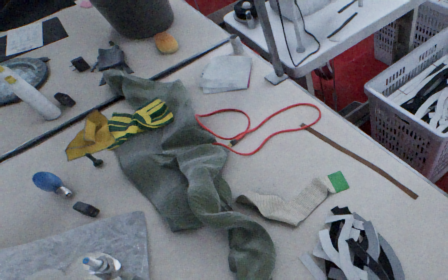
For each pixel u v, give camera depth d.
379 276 0.591
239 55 1.009
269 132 0.852
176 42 1.019
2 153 0.855
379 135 1.634
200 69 0.985
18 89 0.812
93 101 0.937
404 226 0.705
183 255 0.694
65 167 0.824
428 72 1.501
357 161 0.795
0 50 1.068
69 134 0.878
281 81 0.939
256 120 0.874
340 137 0.833
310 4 1.099
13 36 1.102
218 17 2.077
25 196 0.786
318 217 0.725
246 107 0.899
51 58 1.041
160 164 0.765
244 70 0.953
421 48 1.430
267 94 0.920
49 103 0.881
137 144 0.836
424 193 0.743
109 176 0.804
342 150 0.810
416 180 0.761
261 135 0.848
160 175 0.761
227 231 0.717
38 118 0.912
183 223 0.708
